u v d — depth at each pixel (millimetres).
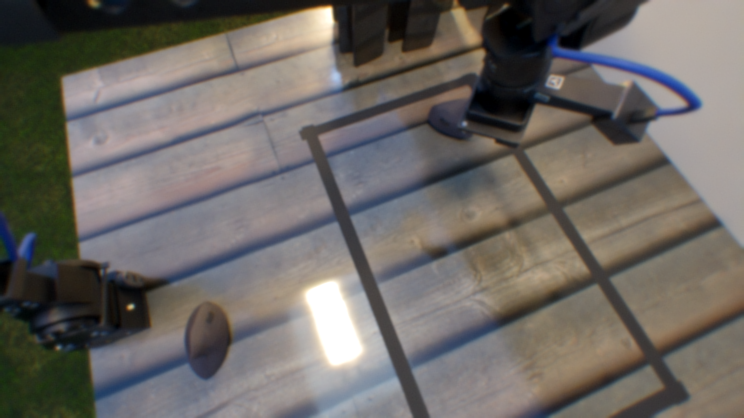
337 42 756
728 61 523
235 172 634
